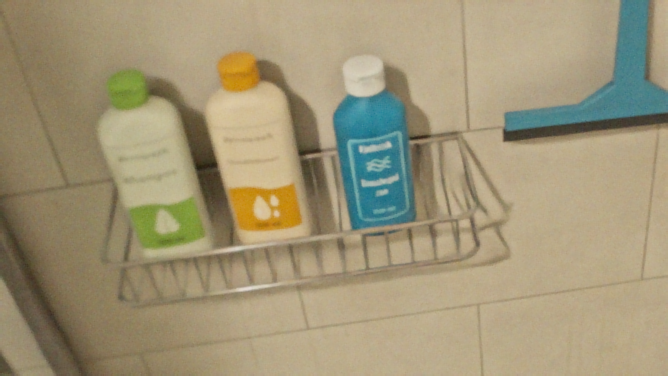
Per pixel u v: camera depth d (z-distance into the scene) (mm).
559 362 1198
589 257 1077
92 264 933
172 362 1056
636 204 1035
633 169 998
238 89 754
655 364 1244
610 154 978
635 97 880
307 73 837
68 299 958
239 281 992
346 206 953
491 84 887
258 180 814
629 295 1137
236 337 1049
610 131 956
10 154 822
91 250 920
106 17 754
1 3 722
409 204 872
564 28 861
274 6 784
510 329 1135
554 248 1056
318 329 1068
